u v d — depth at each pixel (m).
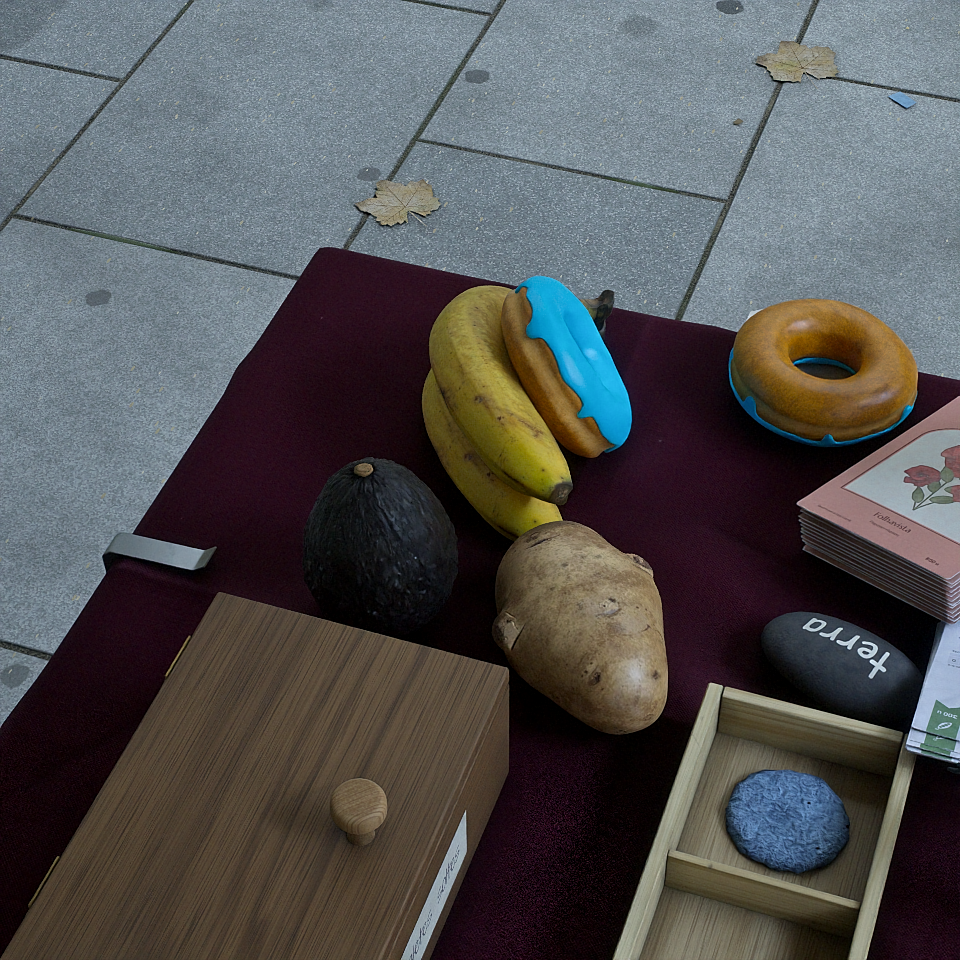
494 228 2.397
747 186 2.451
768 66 2.630
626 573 0.920
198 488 1.040
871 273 2.331
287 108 2.575
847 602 0.981
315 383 1.097
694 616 0.976
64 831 0.889
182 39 2.691
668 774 0.909
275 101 2.587
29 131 2.545
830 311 1.079
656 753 0.917
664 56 2.654
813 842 0.870
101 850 0.794
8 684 1.907
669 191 2.447
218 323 2.277
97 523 2.056
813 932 0.843
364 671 0.858
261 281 2.329
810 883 0.860
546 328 0.989
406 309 1.140
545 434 0.977
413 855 0.792
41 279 2.335
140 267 2.349
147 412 2.173
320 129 2.542
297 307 1.142
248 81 2.619
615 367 1.061
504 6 2.744
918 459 1.005
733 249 2.364
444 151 2.507
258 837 0.798
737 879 0.839
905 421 1.072
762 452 1.056
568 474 0.969
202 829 0.801
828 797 0.885
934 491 0.981
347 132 2.537
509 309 1.004
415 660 0.862
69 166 2.490
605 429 1.004
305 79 2.622
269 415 1.079
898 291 2.308
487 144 2.518
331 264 1.169
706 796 0.893
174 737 0.834
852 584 0.990
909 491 0.983
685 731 0.925
